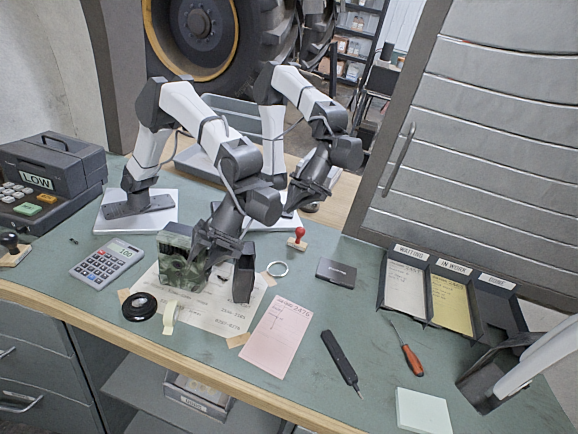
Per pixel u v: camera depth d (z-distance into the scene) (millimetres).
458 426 646
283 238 1011
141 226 913
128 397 965
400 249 953
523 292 980
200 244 618
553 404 734
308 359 702
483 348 813
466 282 945
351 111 5567
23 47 1006
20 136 1055
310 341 738
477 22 679
